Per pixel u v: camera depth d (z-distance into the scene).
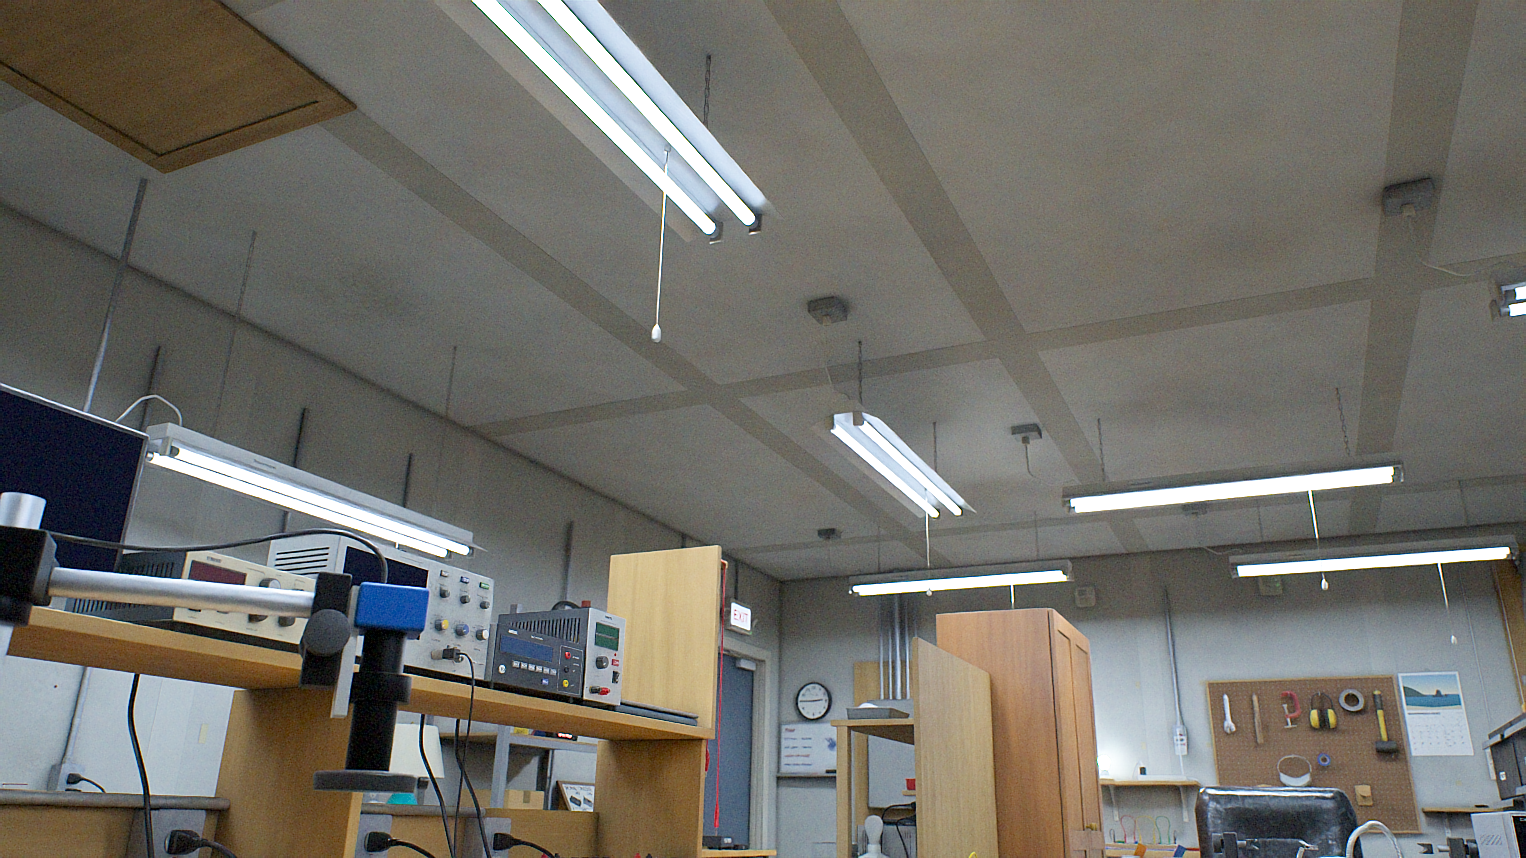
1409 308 3.571
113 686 3.259
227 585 0.999
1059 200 3.009
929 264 3.364
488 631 1.665
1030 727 4.121
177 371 3.590
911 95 2.593
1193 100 2.588
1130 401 4.391
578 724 1.985
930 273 3.419
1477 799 5.598
